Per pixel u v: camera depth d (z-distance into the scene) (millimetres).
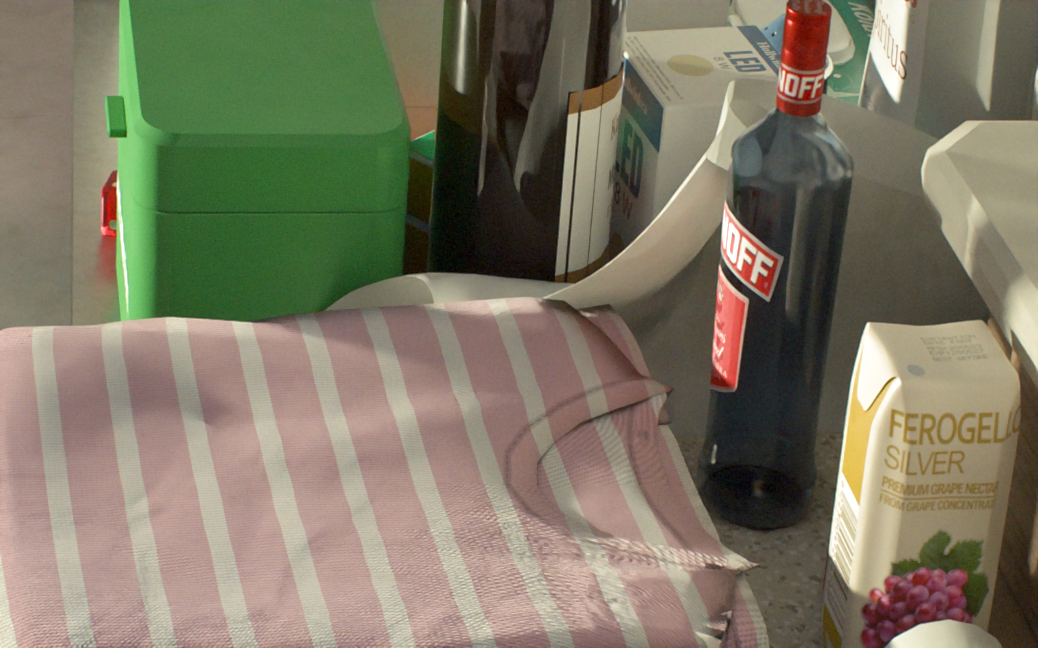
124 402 875
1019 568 888
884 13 1078
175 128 995
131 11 1075
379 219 1016
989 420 819
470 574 814
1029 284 840
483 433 883
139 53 1044
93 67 1295
